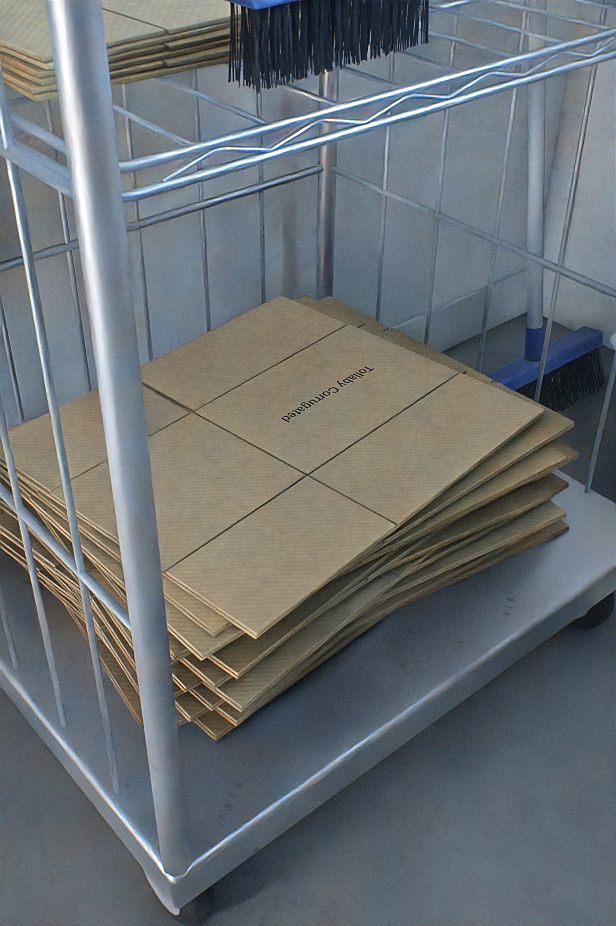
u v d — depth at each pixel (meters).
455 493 1.001
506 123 1.613
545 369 1.569
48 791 1.071
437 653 1.004
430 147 1.525
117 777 0.864
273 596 0.866
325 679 0.976
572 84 1.654
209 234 1.330
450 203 1.616
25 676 0.976
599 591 1.107
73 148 0.464
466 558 1.053
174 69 0.622
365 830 1.037
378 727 0.932
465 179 1.612
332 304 1.303
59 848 1.019
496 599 1.064
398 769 1.096
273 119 1.310
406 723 0.951
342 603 0.969
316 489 0.982
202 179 0.542
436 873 1.001
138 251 1.206
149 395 1.108
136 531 0.599
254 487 0.983
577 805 1.063
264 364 1.160
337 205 1.456
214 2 0.675
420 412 1.087
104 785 0.881
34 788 1.073
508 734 1.134
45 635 0.858
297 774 0.891
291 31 0.609
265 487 0.983
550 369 1.577
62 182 0.505
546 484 1.161
